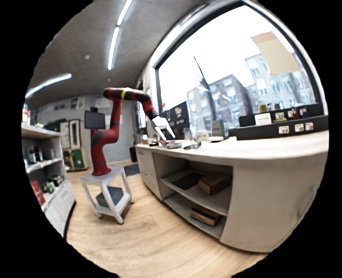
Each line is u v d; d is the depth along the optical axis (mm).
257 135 367
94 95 2337
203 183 511
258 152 205
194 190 547
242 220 186
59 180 362
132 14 468
